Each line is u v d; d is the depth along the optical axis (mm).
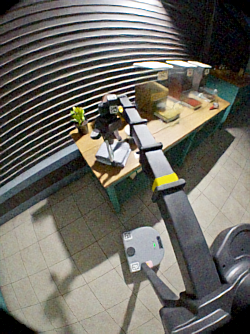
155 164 245
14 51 429
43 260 873
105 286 760
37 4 289
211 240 922
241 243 132
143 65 798
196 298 96
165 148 813
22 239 982
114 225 1117
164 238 1007
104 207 1236
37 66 597
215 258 130
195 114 1067
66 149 1181
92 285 762
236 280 86
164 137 869
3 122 668
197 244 146
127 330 476
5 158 822
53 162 1091
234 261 116
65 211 1213
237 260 115
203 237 151
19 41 404
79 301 653
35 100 748
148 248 841
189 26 908
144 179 1212
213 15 767
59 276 791
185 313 84
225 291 81
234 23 1089
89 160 774
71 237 1043
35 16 344
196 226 164
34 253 905
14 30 333
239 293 67
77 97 944
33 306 537
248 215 984
